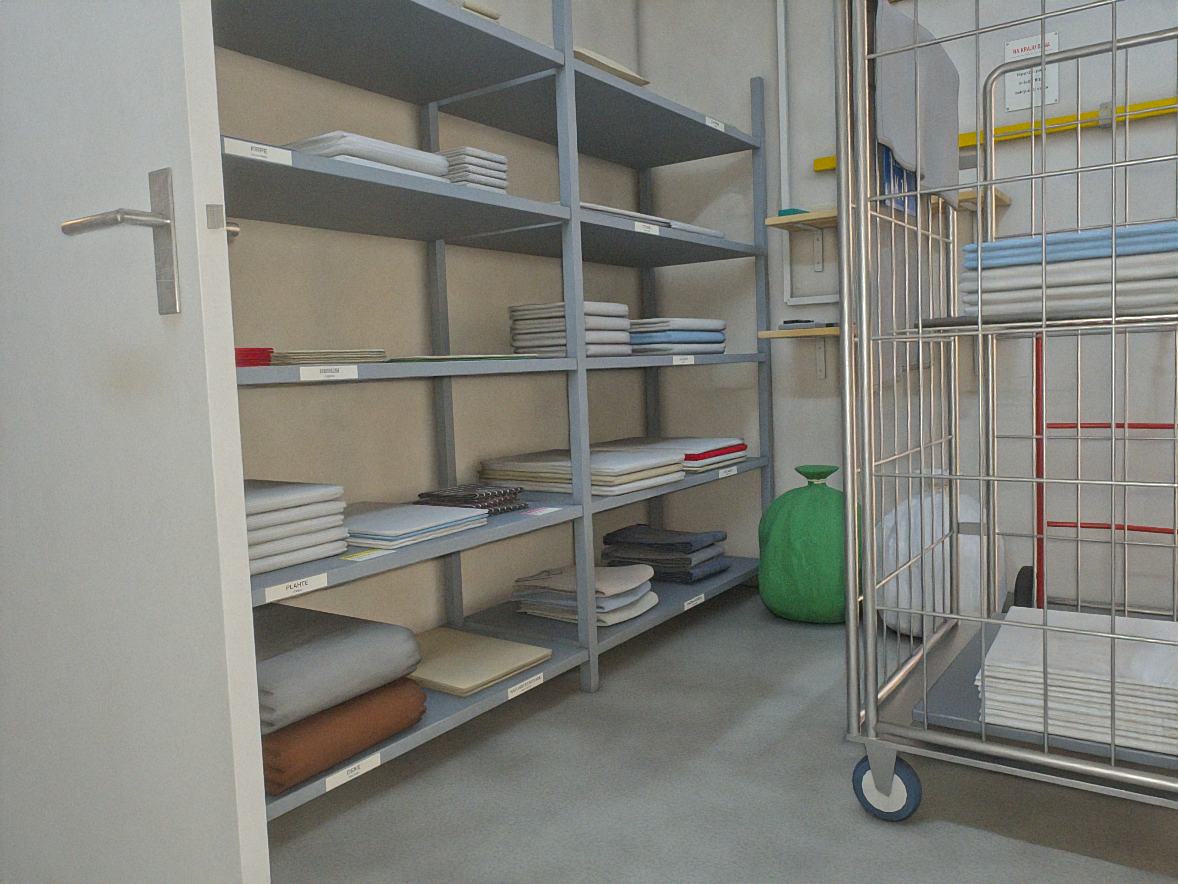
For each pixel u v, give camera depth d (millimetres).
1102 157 2653
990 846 1554
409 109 2524
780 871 1503
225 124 2058
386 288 2460
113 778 1237
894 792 1630
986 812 1668
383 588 2460
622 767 1914
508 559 2893
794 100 3172
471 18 1960
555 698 2329
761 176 3204
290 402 2208
